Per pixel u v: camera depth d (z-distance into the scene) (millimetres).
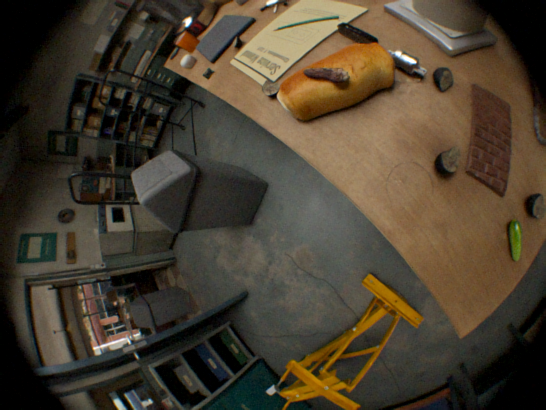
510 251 66
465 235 115
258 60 270
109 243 1242
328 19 178
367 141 184
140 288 2389
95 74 948
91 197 1440
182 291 1906
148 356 912
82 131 1269
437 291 131
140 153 2543
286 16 229
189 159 781
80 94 948
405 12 92
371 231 853
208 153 1618
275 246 1192
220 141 1518
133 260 1578
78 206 1294
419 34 105
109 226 1203
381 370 706
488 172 88
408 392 520
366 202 188
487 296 81
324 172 216
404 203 162
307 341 1043
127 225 1392
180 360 896
